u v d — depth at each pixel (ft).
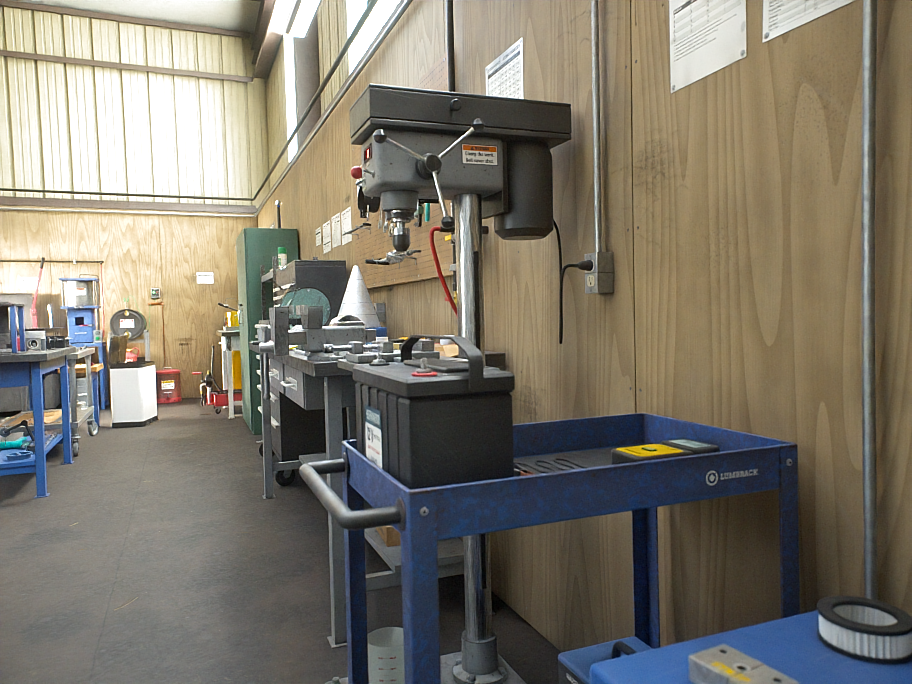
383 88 5.404
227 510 12.313
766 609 4.381
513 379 3.395
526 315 7.229
